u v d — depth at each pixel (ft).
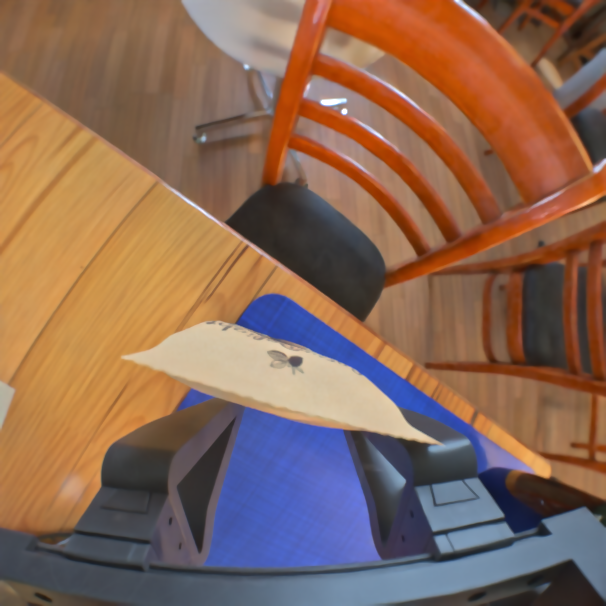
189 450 0.233
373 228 3.616
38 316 0.632
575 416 4.254
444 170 3.989
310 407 0.202
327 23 0.878
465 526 0.164
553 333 2.205
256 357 0.241
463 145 4.146
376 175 3.707
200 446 0.258
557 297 2.254
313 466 0.748
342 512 0.753
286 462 0.734
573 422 4.232
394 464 0.235
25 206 0.643
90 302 0.668
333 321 0.803
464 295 3.846
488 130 0.967
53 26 2.894
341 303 1.777
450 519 0.170
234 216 1.718
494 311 3.953
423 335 3.638
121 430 0.656
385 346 0.831
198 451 0.253
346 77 1.065
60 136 0.676
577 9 3.575
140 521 0.166
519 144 0.916
